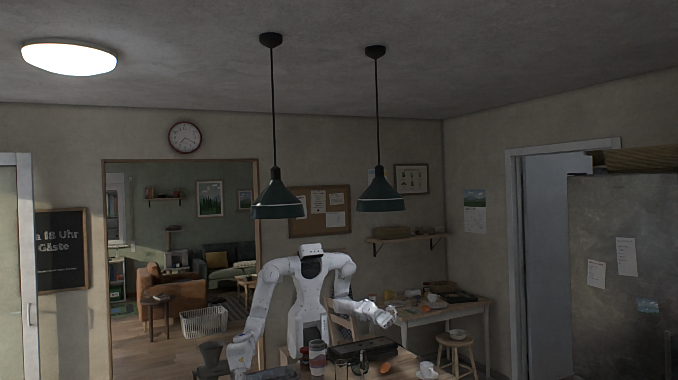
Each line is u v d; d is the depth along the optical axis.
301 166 4.010
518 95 3.481
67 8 1.559
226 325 5.785
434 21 1.809
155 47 2.015
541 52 2.310
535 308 3.933
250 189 8.772
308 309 2.434
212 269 7.807
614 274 2.404
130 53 2.090
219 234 8.504
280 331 3.910
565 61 2.506
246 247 8.381
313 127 4.065
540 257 3.966
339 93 3.169
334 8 1.641
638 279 2.292
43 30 1.760
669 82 2.743
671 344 2.162
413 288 4.315
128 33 1.826
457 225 4.541
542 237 3.979
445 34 1.974
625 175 2.334
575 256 2.610
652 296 2.233
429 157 4.625
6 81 2.521
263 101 3.367
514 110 3.833
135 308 7.049
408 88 3.081
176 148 3.535
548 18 1.820
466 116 4.369
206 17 1.684
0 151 3.058
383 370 2.168
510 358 3.966
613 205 2.396
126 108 3.399
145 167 7.954
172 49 2.052
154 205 8.012
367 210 2.051
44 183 3.166
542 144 3.588
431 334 4.613
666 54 2.432
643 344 2.280
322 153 4.101
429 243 4.614
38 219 3.141
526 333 3.944
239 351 1.840
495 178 4.055
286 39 1.968
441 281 4.613
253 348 1.971
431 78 2.806
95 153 3.306
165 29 1.795
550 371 4.007
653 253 2.222
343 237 4.185
